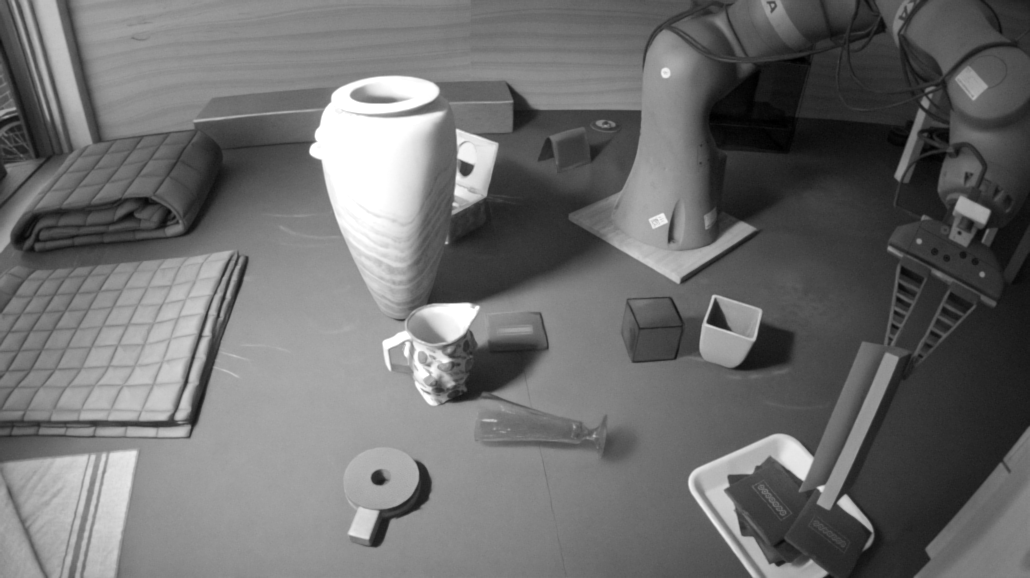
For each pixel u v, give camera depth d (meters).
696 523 0.756
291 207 1.361
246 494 0.761
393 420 0.881
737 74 1.071
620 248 1.258
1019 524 0.481
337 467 0.808
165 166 1.281
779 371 0.987
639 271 1.203
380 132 0.781
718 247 1.256
